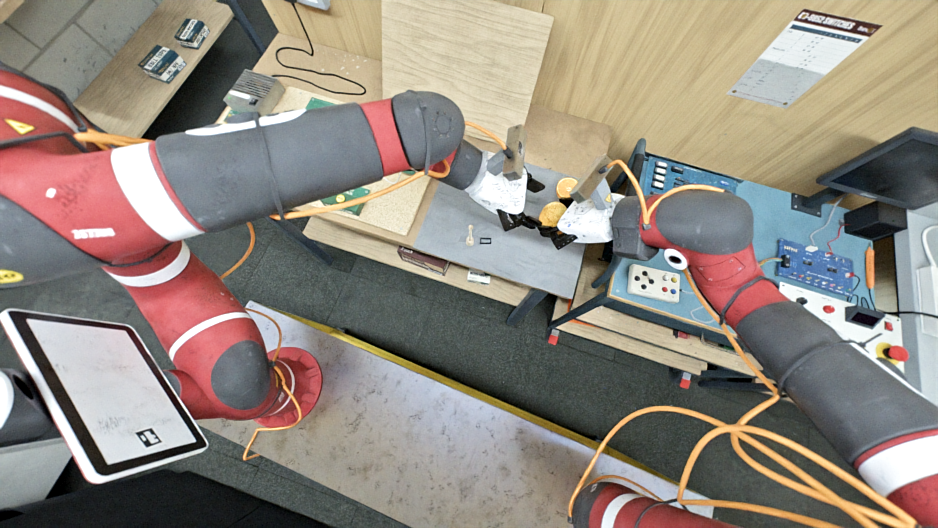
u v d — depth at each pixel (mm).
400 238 919
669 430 1618
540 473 852
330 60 1104
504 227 623
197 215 295
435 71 933
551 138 1032
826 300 876
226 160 291
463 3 816
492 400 1449
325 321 1735
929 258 930
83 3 1743
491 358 1699
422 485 837
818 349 374
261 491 1500
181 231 304
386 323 1740
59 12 1672
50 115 310
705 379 1694
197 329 567
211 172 287
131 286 537
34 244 251
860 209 976
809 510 1530
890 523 253
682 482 408
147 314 582
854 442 322
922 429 295
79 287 1757
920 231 965
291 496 1497
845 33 668
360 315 1749
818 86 771
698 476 1561
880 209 929
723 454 1592
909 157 729
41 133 293
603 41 832
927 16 610
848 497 1550
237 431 864
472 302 1784
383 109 355
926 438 290
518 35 829
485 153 603
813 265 953
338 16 1010
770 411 1655
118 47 1933
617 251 562
